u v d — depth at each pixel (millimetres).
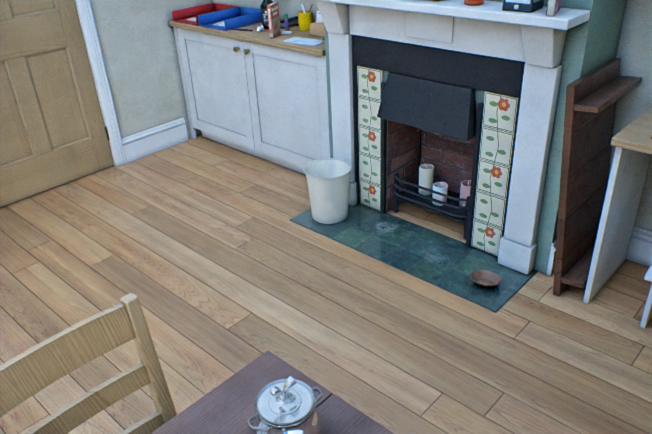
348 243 2933
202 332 2402
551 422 1938
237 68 3603
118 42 3645
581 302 2466
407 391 2082
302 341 2331
